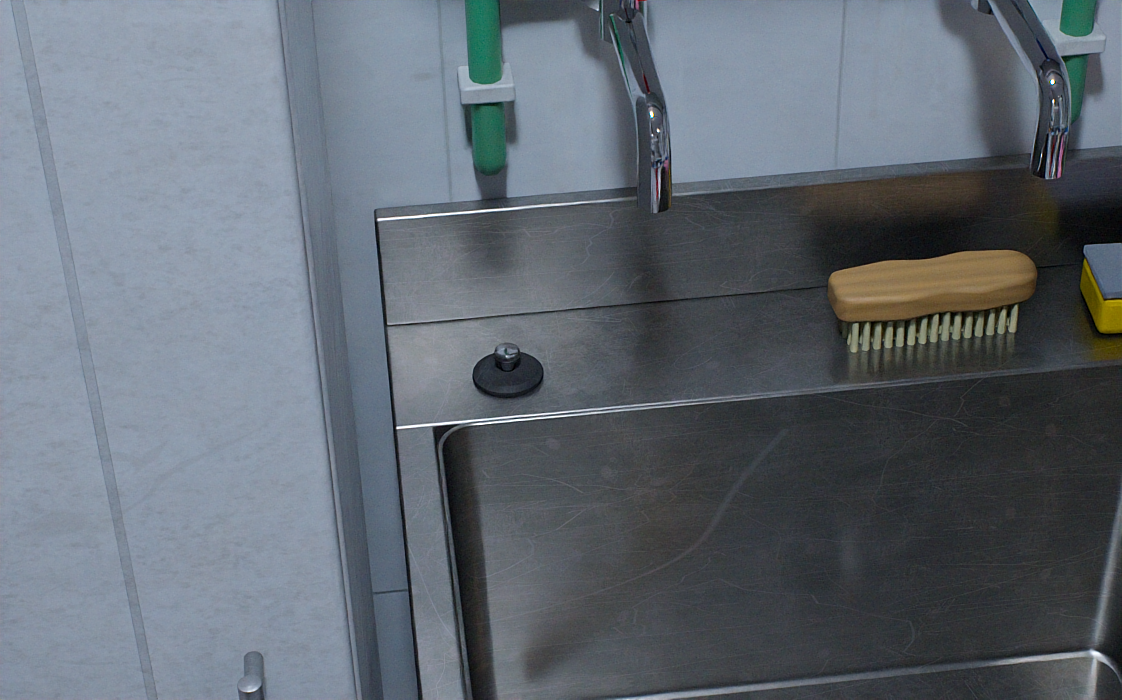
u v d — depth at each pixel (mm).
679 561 1682
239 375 962
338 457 1098
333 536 1026
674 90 1611
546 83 1594
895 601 1734
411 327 1680
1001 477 1671
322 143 1435
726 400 1596
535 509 1635
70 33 853
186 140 888
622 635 1721
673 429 1606
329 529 1022
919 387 1610
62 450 975
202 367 957
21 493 987
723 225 1662
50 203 896
